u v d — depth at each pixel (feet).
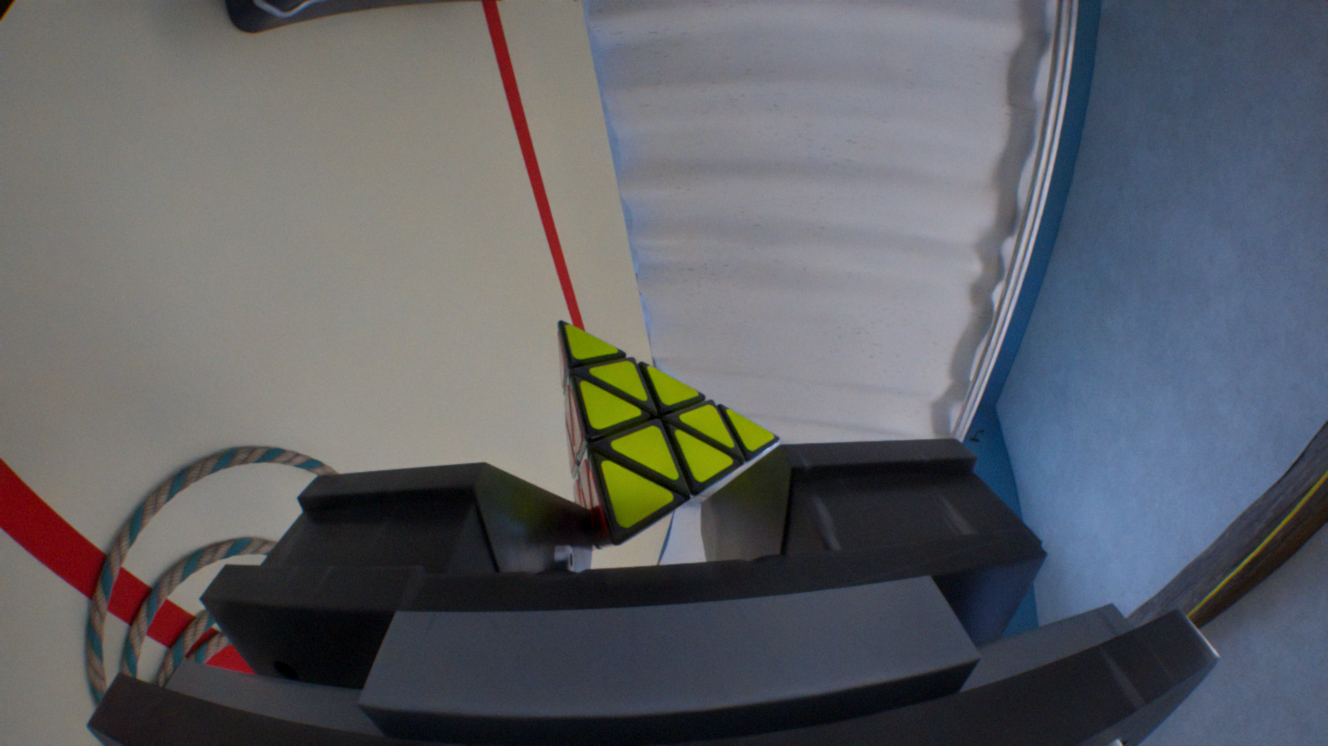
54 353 0.247
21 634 0.193
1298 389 1.690
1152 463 4.179
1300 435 1.699
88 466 0.333
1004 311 1.837
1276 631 1.785
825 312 2.304
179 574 0.495
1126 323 4.698
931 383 2.426
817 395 2.817
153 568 0.459
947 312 2.053
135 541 0.425
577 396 0.434
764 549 0.204
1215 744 2.167
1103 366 5.418
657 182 1.939
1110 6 2.697
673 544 3.729
